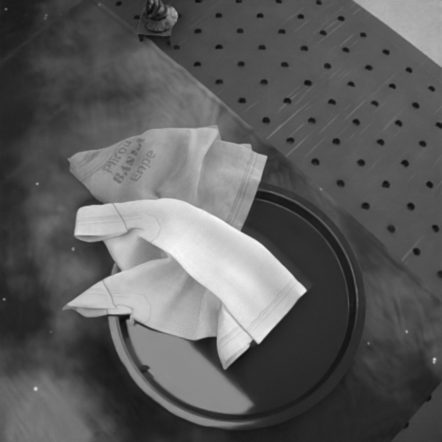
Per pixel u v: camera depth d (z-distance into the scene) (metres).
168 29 0.959
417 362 0.794
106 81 0.947
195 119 0.926
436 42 2.108
